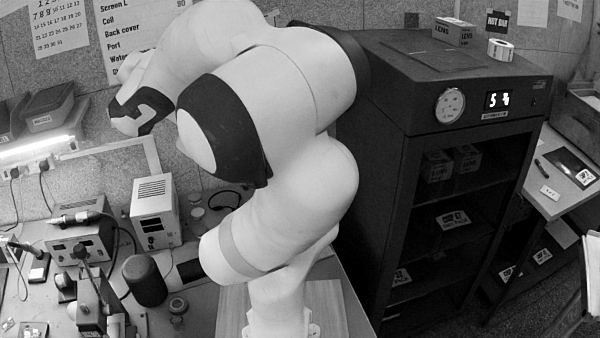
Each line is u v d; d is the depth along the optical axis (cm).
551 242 170.3
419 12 116.8
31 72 92.0
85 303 65.6
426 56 88.8
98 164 117.3
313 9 108.3
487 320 148.9
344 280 97.3
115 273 99.6
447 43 103.6
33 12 81.8
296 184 37.0
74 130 86.3
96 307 65.1
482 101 84.1
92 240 97.2
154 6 94.8
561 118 146.7
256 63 32.5
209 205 125.3
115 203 127.7
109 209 112.7
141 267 86.1
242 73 31.8
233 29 35.9
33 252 95.2
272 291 66.4
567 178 120.9
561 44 141.2
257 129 31.5
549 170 126.2
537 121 94.8
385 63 87.2
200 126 30.3
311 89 33.5
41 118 83.3
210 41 35.8
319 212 37.8
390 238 103.2
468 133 88.6
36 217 120.4
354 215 130.0
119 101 60.5
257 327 73.3
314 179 36.8
